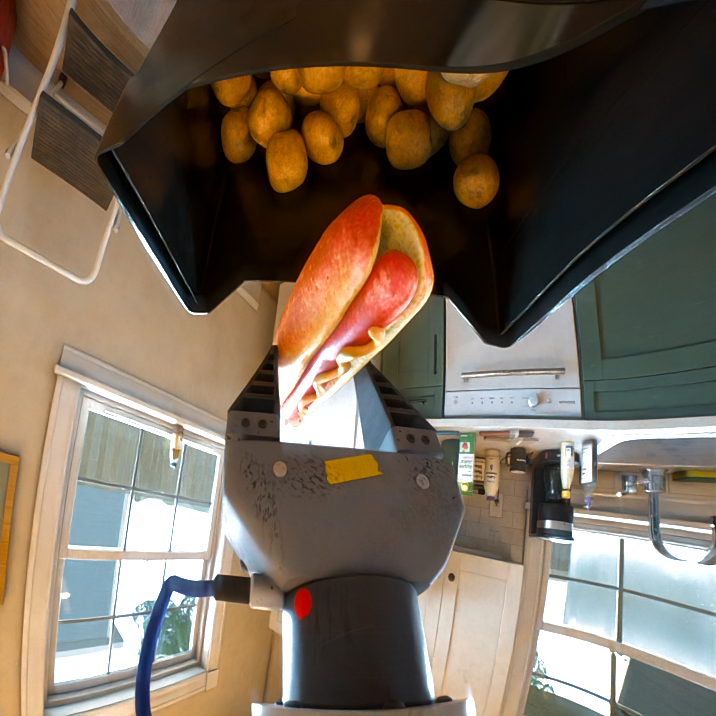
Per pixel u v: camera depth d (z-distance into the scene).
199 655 1.813
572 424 0.744
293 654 0.080
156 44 0.144
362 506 0.093
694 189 0.085
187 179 0.227
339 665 0.068
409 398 1.285
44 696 1.081
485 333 0.212
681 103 0.087
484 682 1.037
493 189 0.183
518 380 0.938
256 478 0.099
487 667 1.043
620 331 0.666
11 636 0.936
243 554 0.112
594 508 0.952
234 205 0.291
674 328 0.600
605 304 0.698
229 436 0.120
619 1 0.073
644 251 0.652
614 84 0.104
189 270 0.259
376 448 0.138
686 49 0.090
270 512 0.092
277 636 2.314
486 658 1.055
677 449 0.737
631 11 0.073
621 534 0.898
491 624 1.069
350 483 0.098
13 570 0.950
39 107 0.598
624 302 0.665
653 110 0.092
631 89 0.099
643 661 0.820
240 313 1.849
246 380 1.929
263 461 0.103
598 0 0.075
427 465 0.103
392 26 0.098
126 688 1.410
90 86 0.718
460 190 0.203
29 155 0.850
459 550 1.285
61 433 1.069
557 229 0.128
